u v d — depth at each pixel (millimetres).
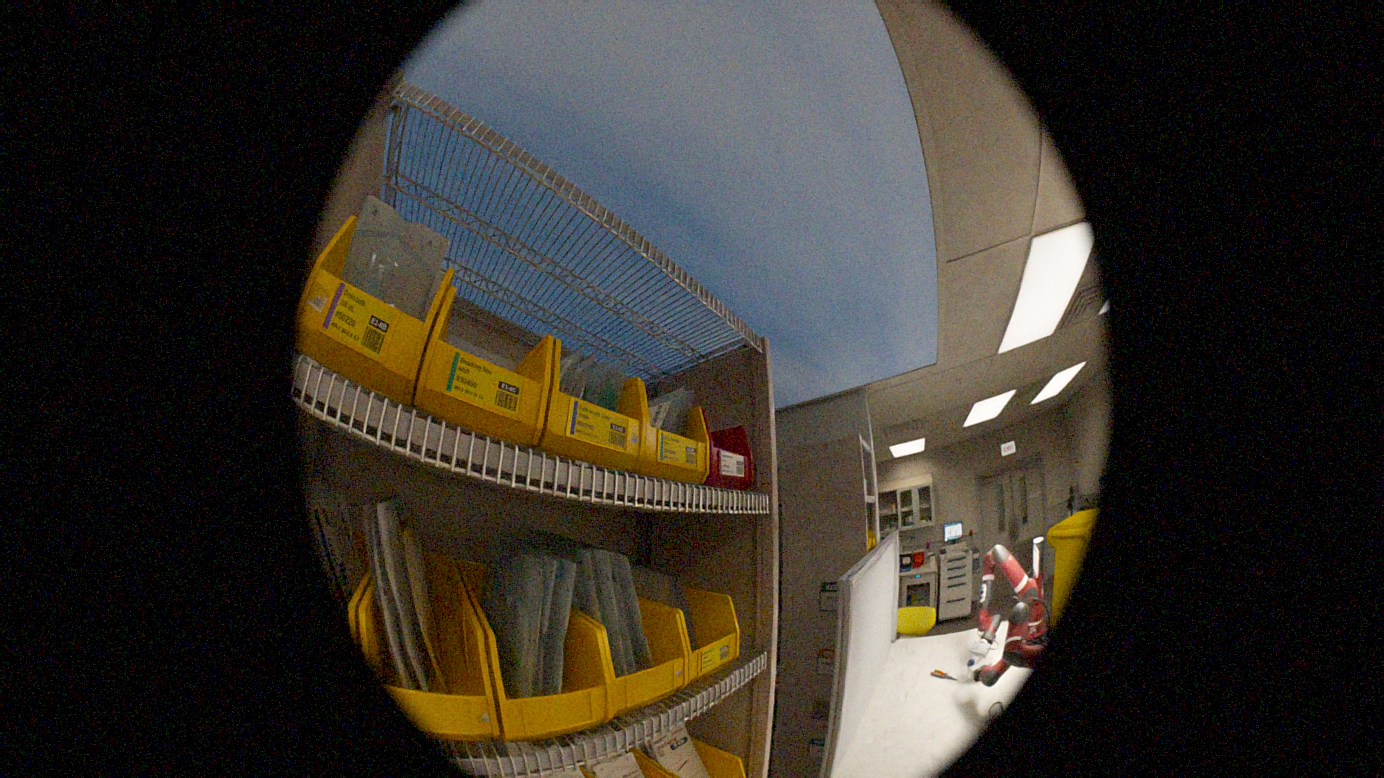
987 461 3670
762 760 394
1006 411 2719
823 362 1768
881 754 613
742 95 564
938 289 1069
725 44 451
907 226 842
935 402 2365
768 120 619
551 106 547
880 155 643
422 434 183
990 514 3408
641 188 816
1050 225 549
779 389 2140
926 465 4505
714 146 698
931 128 504
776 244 1007
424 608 195
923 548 4097
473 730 124
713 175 780
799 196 822
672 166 754
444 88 380
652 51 463
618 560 394
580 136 642
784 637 1467
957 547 3516
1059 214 480
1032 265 763
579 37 403
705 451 505
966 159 542
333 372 125
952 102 416
